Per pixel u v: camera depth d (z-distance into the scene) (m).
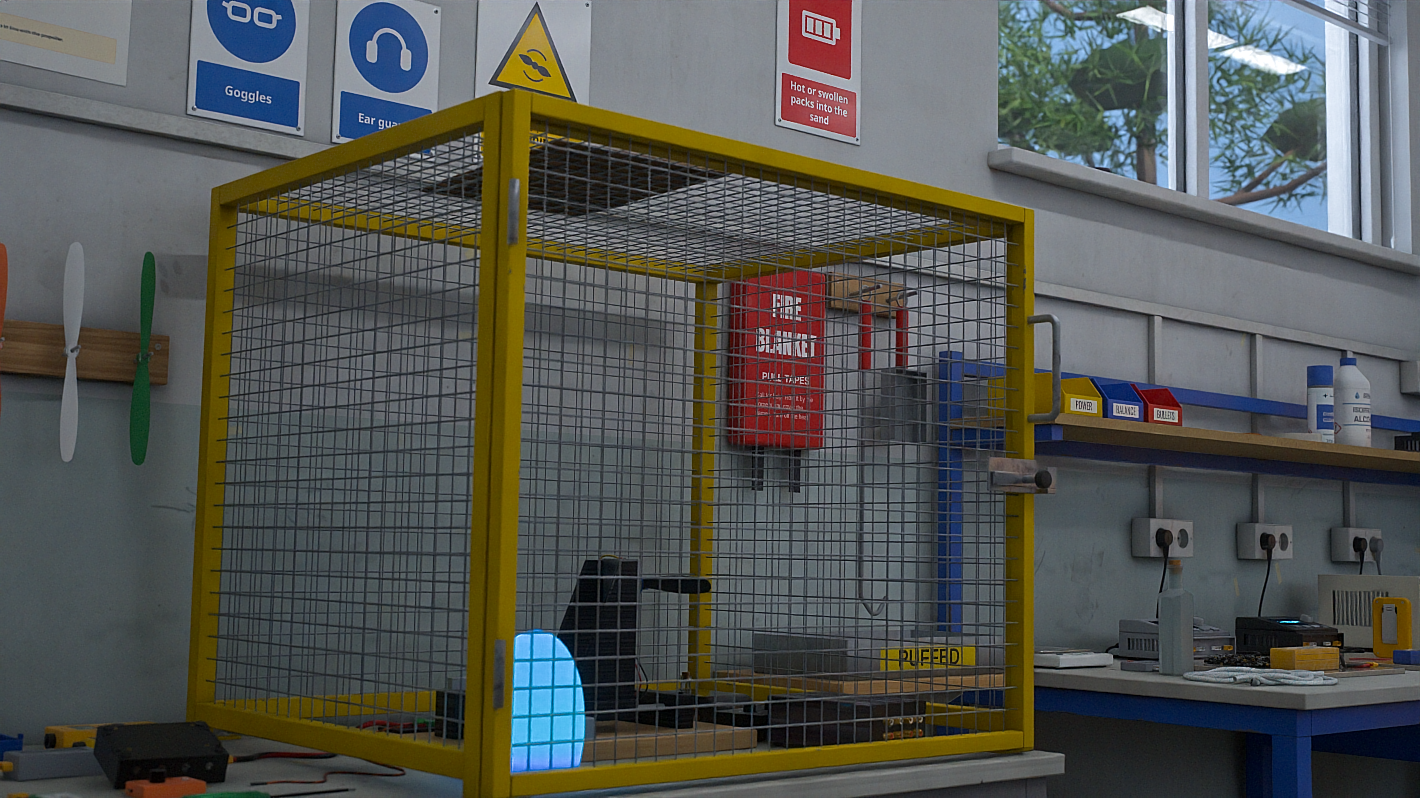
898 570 2.901
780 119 2.771
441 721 1.868
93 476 1.997
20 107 1.952
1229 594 3.569
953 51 3.079
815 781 1.747
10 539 1.930
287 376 2.169
